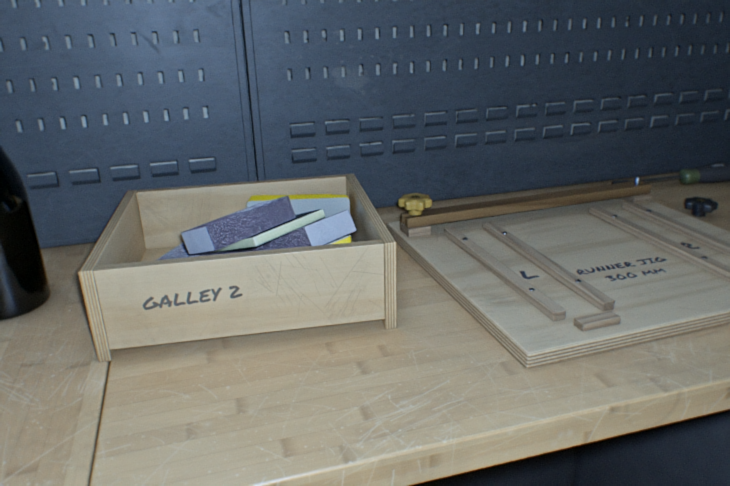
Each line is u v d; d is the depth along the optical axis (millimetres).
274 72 849
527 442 488
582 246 761
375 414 497
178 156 854
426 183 975
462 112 943
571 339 561
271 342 605
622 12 963
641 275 680
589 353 565
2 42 816
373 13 858
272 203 645
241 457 455
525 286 641
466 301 648
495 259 707
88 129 810
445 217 814
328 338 609
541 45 945
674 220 808
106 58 785
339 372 554
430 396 517
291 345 598
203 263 561
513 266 711
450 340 599
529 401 507
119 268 550
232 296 578
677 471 1089
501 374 544
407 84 908
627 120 1132
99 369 569
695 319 594
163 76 886
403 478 465
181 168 861
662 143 1075
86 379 554
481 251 730
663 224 813
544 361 551
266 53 838
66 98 789
